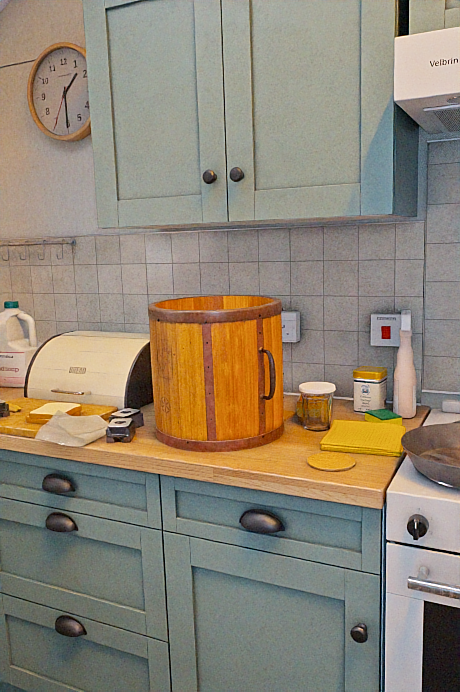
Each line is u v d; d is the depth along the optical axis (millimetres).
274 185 1451
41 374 1852
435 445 1319
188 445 1386
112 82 1595
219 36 1439
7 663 1736
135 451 1397
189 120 1518
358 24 1308
